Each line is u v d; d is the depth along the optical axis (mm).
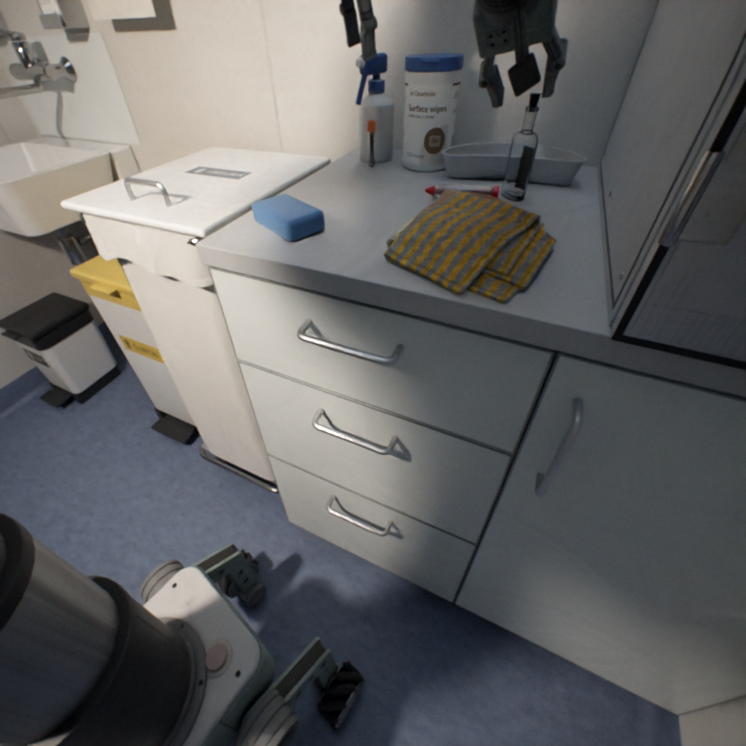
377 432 610
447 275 418
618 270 372
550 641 793
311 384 610
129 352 1248
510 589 733
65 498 1249
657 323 313
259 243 515
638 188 380
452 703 848
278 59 869
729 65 240
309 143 959
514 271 413
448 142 705
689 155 268
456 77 642
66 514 1207
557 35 380
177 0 889
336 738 811
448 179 694
